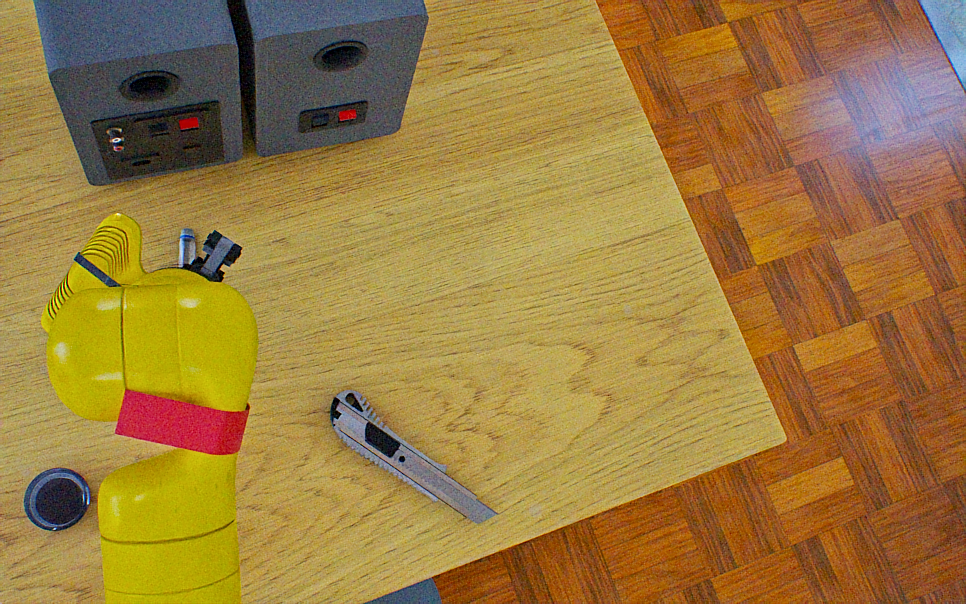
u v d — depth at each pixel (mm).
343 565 909
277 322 958
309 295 971
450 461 950
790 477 1816
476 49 1072
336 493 925
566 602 1691
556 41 1091
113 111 844
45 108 977
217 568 564
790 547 1781
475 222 1019
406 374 966
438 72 1058
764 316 1893
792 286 1919
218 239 794
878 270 1959
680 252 1048
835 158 2011
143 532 548
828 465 1834
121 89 812
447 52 1066
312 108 931
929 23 2140
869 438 1862
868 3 2127
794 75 2048
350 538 916
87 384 539
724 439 1001
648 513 1755
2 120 967
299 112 932
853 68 2077
